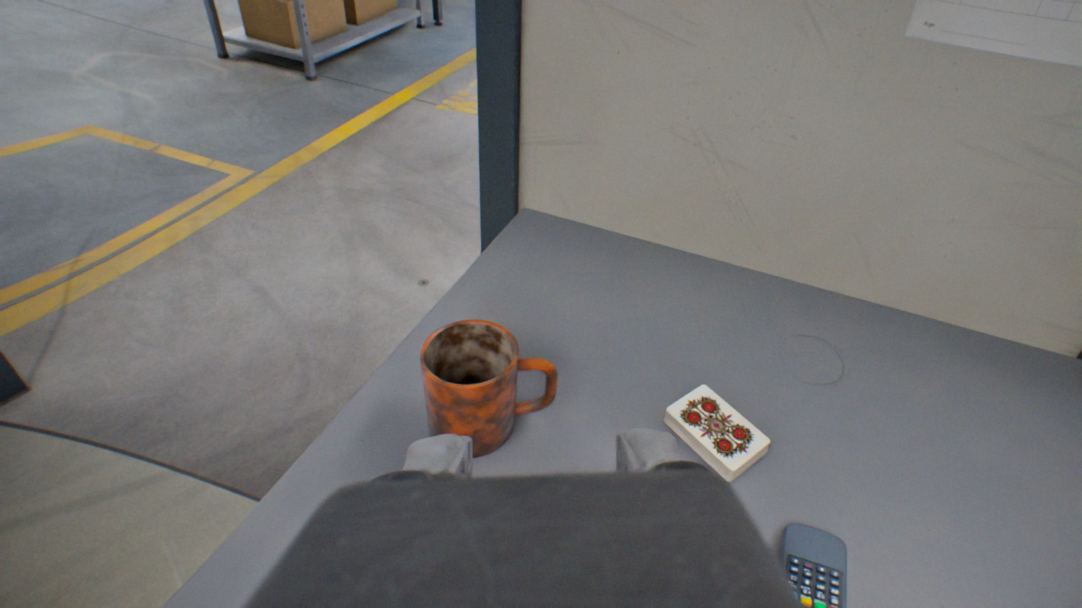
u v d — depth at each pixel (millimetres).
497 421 568
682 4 784
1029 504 613
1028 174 766
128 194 2080
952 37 714
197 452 1375
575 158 943
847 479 612
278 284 1818
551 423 626
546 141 943
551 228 893
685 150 883
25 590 1172
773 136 836
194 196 2109
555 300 771
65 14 3159
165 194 2101
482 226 1049
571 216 1000
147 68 2826
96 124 2401
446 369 605
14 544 1226
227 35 2971
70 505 1275
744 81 810
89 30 3058
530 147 957
